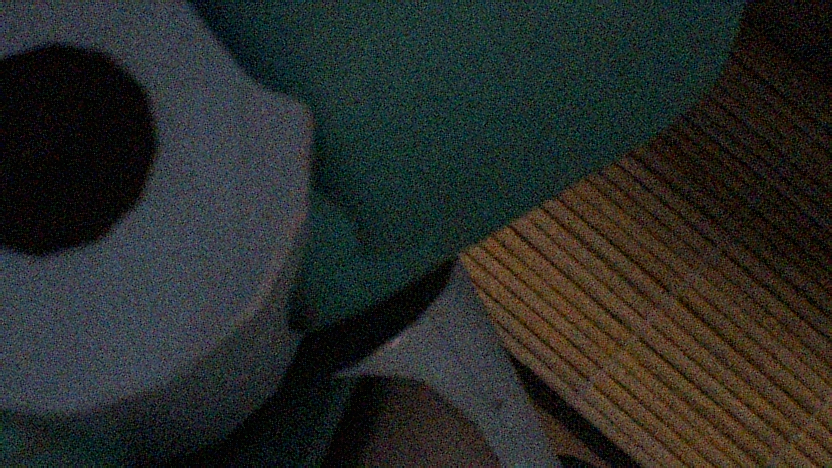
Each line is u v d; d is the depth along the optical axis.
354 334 0.064
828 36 0.301
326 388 0.060
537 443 0.070
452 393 0.064
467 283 0.067
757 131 0.292
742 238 0.288
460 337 0.065
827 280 0.281
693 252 0.291
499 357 0.069
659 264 0.291
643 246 0.293
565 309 0.293
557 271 0.297
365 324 0.065
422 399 0.060
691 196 0.294
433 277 0.066
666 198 0.295
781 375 0.276
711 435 0.278
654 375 0.286
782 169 0.288
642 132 0.050
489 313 0.297
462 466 0.058
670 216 0.294
